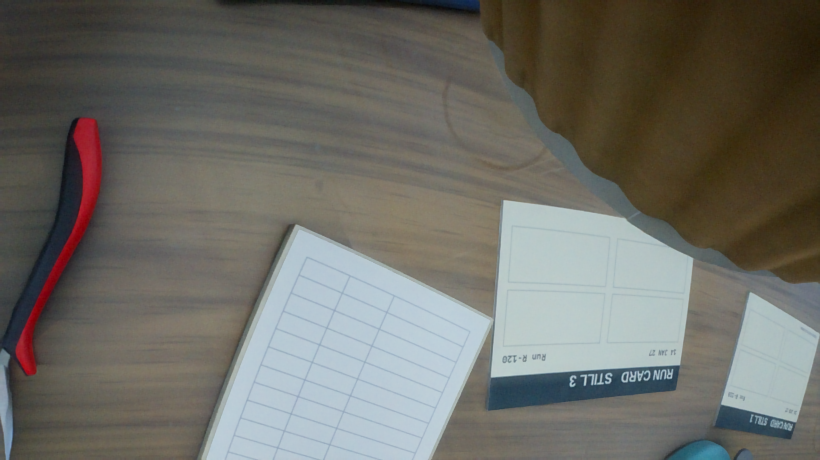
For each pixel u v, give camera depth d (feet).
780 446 1.585
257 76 0.623
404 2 0.659
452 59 0.730
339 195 0.745
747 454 1.313
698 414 1.299
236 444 0.781
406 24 0.677
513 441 1.049
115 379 0.691
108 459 0.722
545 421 1.069
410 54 0.701
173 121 0.599
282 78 0.639
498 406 0.996
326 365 0.803
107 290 0.644
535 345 0.986
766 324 1.319
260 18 0.586
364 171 0.747
